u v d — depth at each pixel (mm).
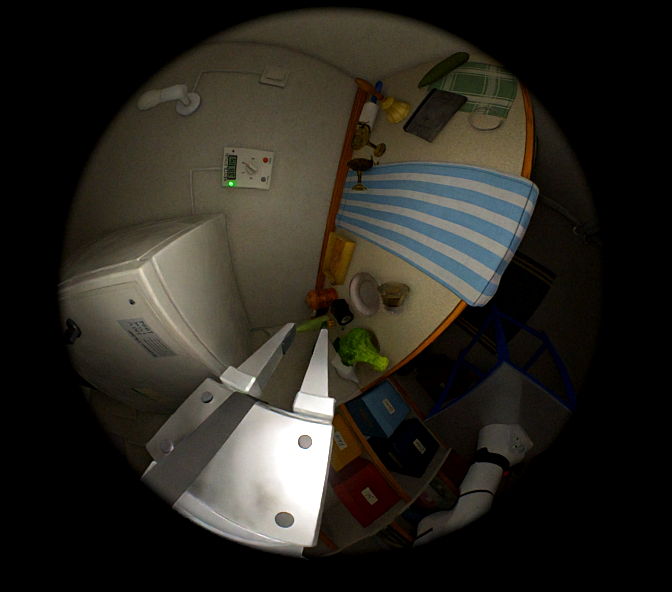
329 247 526
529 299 306
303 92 172
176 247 100
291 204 408
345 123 290
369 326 428
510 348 385
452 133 114
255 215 369
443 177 168
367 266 408
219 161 216
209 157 193
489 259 133
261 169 277
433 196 199
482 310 583
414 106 138
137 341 56
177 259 103
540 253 229
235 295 418
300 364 571
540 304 240
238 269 439
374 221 351
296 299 686
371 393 540
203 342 142
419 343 270
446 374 671
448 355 790
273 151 274
